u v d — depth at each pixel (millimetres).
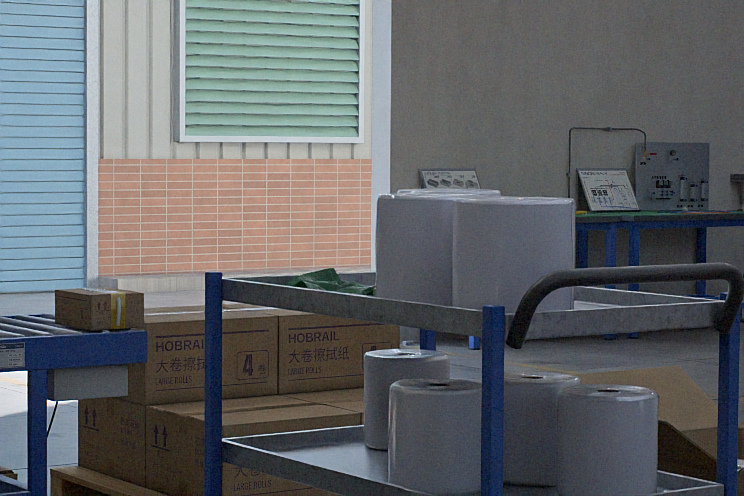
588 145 12688
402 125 11801
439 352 4358
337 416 5886
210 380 4165
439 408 3698
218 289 4162
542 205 3467
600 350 11524
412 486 3722
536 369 10532
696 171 13157
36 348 5400
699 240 13248
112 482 6163
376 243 3773
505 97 12260
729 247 13499
